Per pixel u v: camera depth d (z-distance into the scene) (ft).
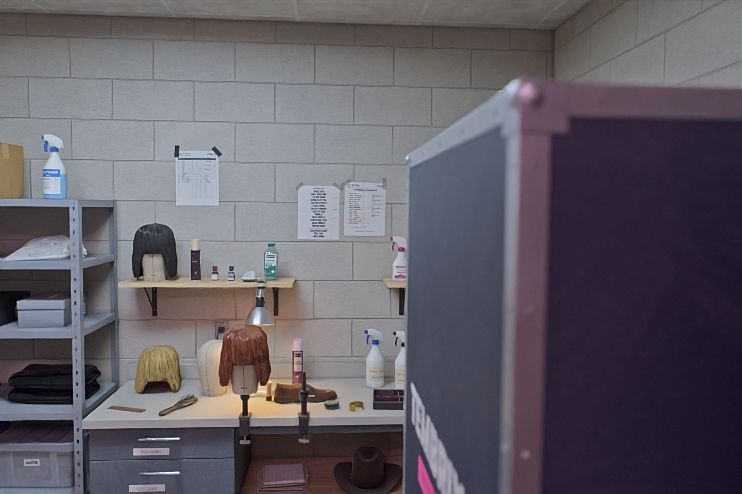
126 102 9.793
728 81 5.759
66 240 8.879
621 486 1.848
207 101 9.882
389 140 10.129
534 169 1.765
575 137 1.772
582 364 1.816
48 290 9.886
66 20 9.652
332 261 10.185
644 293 1.816
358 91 10.044
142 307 10.009
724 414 1.857
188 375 10.065
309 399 8.936
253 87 9.920
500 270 1.944
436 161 3.108
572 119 1.768
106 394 9.466
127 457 8.309
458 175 2.580
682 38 6.513
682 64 6.510
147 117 9.831
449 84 10.143
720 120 1.800
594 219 1.791
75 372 8.464
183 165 9.914
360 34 9.990
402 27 10.031
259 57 9.898
